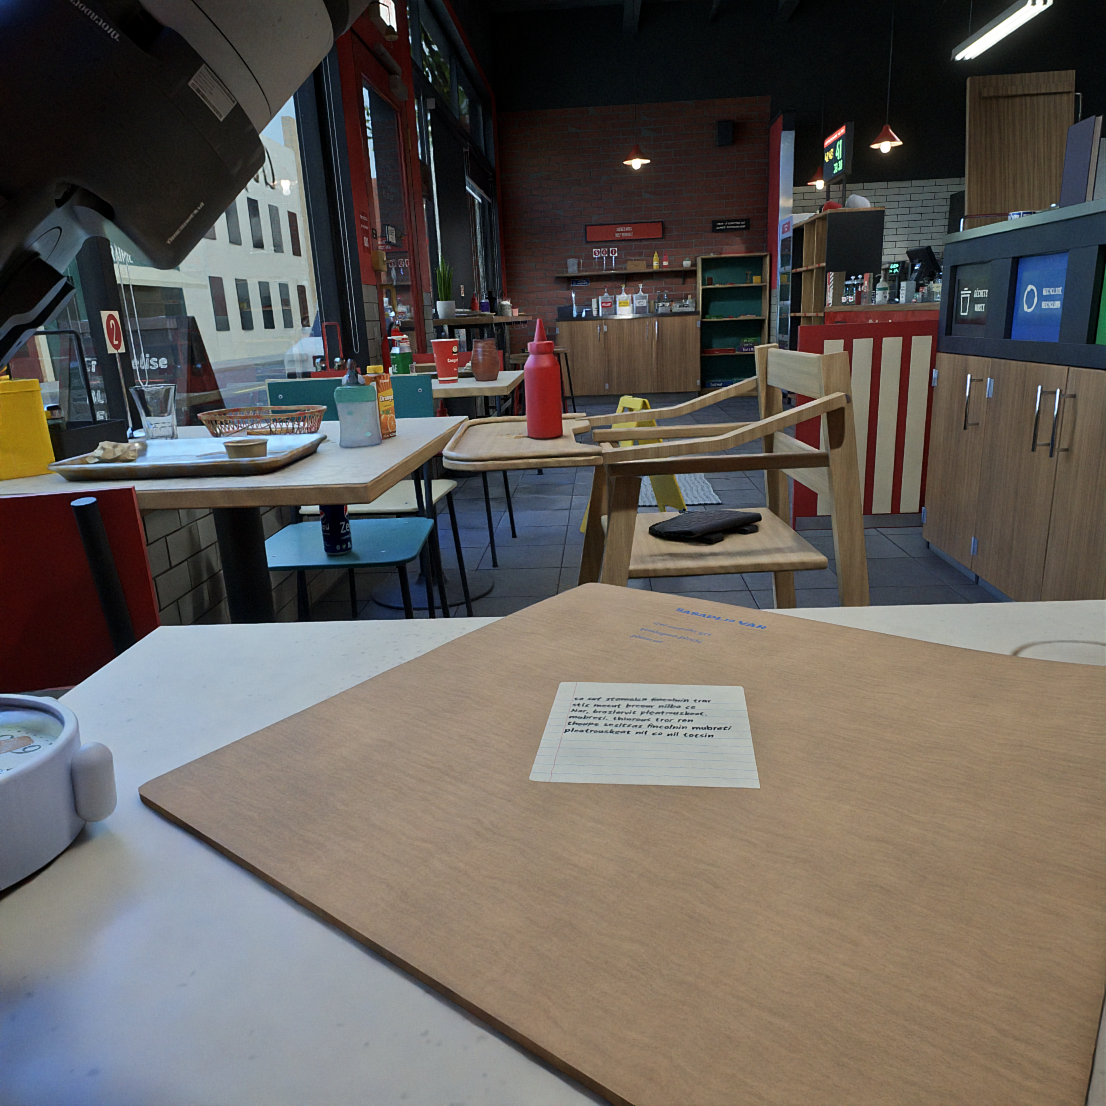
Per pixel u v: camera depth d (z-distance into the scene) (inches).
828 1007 8.76
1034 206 152.59
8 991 9.72
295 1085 8.33
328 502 40.67
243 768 14.11
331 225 135.65
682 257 349.71
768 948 9.60
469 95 317.56
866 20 322.07
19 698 13.84
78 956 10.22
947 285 113.46
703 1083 7.96
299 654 19.38
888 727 14.39
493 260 338.86
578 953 9.66
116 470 43.85
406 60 177.97
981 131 151.76
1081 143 88.60
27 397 46.07
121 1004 9.45
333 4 9.44
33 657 28.00
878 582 111.54
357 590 118.71
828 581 112.95
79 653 28.31
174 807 13.04
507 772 13.58
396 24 169.82
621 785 13.01
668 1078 8.03
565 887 10.79
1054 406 87.46
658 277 352.46
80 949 10.33
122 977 9.85
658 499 147.46
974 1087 7.79
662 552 51.50
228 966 9.94
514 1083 8.24
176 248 9.33
